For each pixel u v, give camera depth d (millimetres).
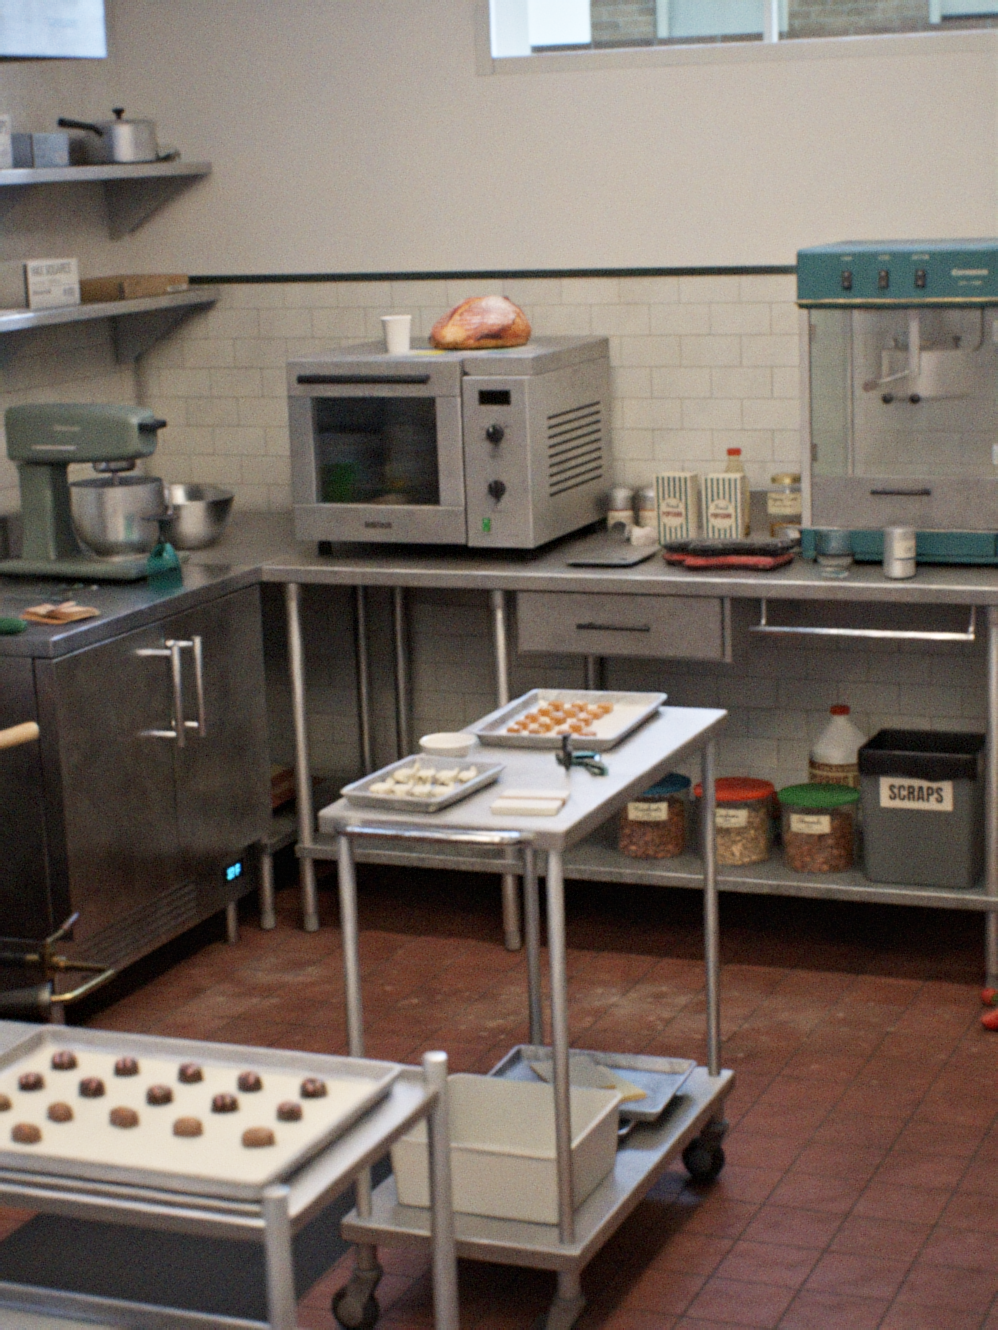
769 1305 4079
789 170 5962
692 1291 4139
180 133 6541
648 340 6177
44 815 5195
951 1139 4719
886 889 5532
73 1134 2625
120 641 5347
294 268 6496
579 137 6140
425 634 6566
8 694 5164
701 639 5553
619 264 6166
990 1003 5419
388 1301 4145
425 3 6219
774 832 5933
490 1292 4164
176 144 6552
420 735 6630
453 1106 4240
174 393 6701
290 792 6374
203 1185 2462
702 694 6310
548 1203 3919
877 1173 4578
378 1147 2594
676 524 5920
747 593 5472
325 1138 2567
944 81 5786
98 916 5312
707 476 5855
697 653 5563
